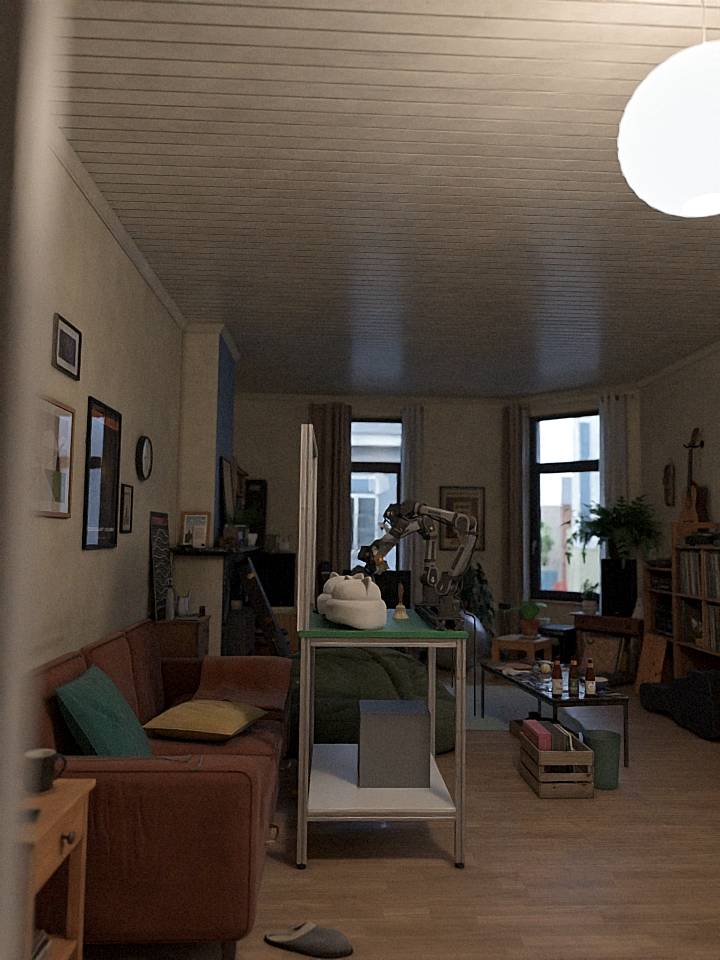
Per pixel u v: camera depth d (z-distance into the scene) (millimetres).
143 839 2197
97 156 3172
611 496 7513
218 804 2219
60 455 3144
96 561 3684
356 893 2698
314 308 5252
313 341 6143
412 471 8308
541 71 2555
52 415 3046
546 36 2377
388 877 2828
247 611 5982
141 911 2186
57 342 3065
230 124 2911
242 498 7484
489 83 2626
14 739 420
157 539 4891
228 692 3851
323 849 3073
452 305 5143
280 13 2288
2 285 420
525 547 8226
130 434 4268
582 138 2979
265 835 2719
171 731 3045
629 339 5954
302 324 5657
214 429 5649
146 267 4433
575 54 2463
